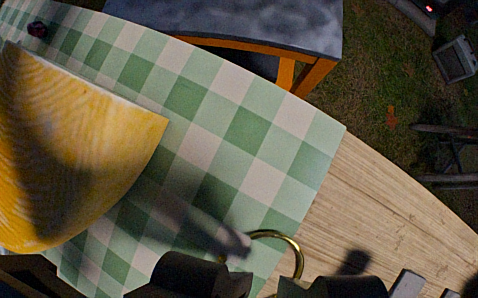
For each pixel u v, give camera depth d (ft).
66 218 0.258
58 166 0.251
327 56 0.950
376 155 0.438
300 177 0.444
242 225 0.449
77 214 0.268
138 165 0.376
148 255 0.459
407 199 0.434
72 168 0.250
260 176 0.448
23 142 0.255
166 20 0.964
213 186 0.452
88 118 0.249
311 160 0.443
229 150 0.450
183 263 0.177
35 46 0.478
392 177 0.436
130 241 0.460
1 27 0.495
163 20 0.965
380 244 0.437
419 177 2.413
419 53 2.803
